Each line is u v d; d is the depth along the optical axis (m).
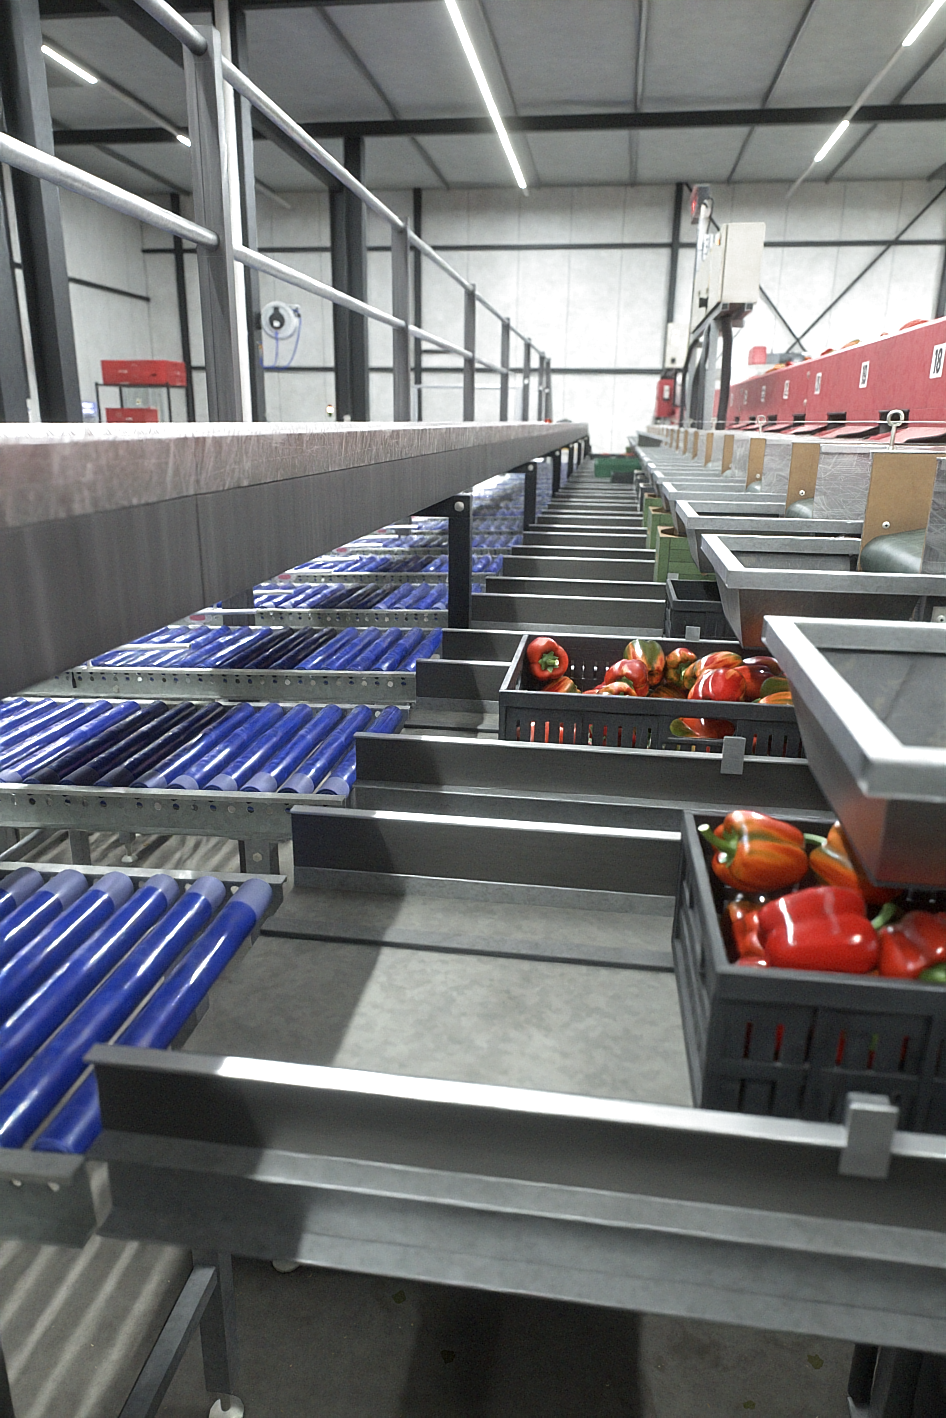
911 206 17.900
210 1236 0.718
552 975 0.977
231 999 0.929
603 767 1.365
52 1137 0.741
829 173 17.446
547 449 5.910
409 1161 0.687
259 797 1.439
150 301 20.509
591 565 3.215
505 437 3.582
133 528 0.828
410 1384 1.525
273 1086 0.685
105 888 1.148
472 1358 1.569
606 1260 0.688
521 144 15.877
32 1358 1.559
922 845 0.626
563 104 13.840
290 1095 0.685
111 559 0.795
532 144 15.868
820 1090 0.708
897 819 0.601
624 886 1.094
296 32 11.380
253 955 1.006
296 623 2.951
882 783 0.562
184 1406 1.487
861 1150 0.614
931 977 0.703
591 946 1.017
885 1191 0.635
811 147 15.822
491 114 14.338
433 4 10.560
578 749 1.350
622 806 1.379
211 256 2.425
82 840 2.957
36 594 0.693
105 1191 1.896
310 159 15.118
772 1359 1.574
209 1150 0.703
